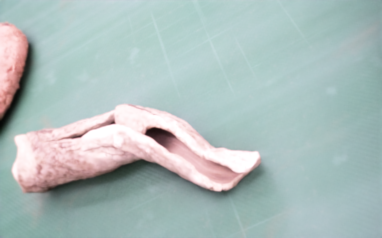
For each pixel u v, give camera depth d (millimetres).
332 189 94
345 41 112
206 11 144
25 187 124
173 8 153
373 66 105
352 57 109
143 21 157
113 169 120
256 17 132
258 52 124
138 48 150
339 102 104
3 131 162
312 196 96
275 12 129
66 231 123
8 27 180
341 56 111
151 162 122
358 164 94
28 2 207
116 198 121
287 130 107
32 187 124
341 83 107
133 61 148
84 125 116
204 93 126
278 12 129
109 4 173
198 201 108
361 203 90
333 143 100
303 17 123
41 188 125
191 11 147
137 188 119
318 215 93
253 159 97
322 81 109
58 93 159
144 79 141
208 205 106
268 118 111
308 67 114
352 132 99
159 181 117
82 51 165
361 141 97
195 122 122
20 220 134
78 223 123
